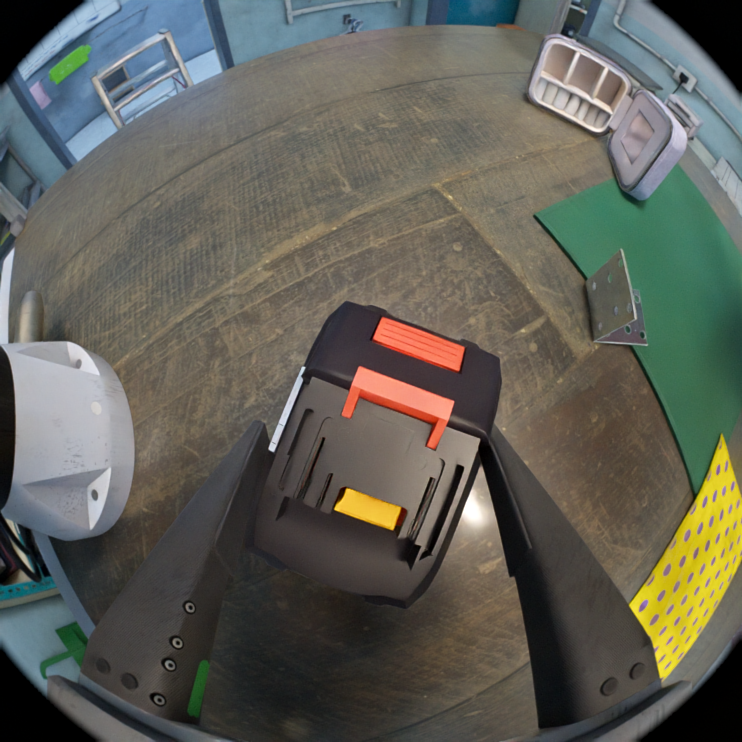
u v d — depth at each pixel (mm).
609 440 166
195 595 58
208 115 236
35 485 93
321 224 198
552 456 164
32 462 91
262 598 144
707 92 312
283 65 261
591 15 471
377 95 238
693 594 127
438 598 146
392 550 106
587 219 202
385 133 222
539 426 168
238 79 255
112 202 210
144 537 149
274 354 177
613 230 201
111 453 139
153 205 206
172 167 217
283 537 107
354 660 135
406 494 100
